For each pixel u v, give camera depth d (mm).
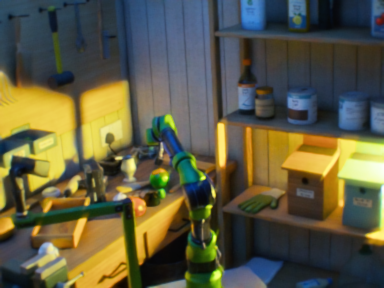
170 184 2680
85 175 2506
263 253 2977
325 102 2592
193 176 1772
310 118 2437
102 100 2925
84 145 2881
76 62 2750
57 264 1892
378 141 2234
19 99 2506
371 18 2387
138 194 2591
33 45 2529
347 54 2481
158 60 2965
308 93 2407
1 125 2445
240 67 2701
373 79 2455
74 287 2108
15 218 1755
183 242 3107
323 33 2308
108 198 2581
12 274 1948
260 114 2505
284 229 2877
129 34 3008
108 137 2970
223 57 2780
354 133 2313
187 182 1768
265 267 2857
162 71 2972
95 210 1803
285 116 2549
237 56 2743
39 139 2443
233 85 2796
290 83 2650
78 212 1791
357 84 2496
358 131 2331
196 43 2831
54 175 2744
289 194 2553
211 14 2436
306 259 2862
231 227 3033
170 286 2268
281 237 2898
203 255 1921
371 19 2388
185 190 1745
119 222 2371
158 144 2107
